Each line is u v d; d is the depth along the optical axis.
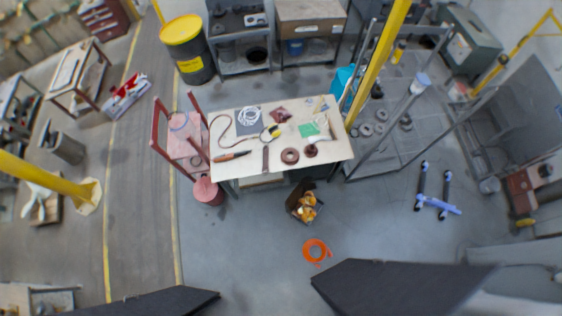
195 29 2.626
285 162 1.940
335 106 2.160
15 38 2.948
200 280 2.378
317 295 2.329
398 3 0.934
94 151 2.956
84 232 2.523
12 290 1.388
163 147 2.964
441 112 3.179
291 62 3.282
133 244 2.499
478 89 3.127
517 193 2.360
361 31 2.815
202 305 1.887
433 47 3.738
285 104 2.166
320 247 2.509
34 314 1.879
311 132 2.055
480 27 2.643
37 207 2.490
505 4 2.218
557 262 1.153
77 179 2.795
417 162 2.878
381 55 1.261
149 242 2.516
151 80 3.407
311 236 2.563
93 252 2.434
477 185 2.750
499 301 0.825
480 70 3.007
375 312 0.813
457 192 2.721
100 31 3.577
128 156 2.921
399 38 3.736
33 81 3.659
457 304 0.528
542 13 1.680
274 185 2.591
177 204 2.689
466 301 0.524
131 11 3.841
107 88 3.395
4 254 2.284
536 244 1.408
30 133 3.063
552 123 1.998
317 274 2.378
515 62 2.420
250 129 2.066
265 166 1.921
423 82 1.402
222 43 3.152
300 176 2.499
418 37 3.724
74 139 2.811
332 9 2.636
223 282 2.377
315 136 2.033
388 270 1.259
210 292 2.230
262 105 2.163
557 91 1.818
